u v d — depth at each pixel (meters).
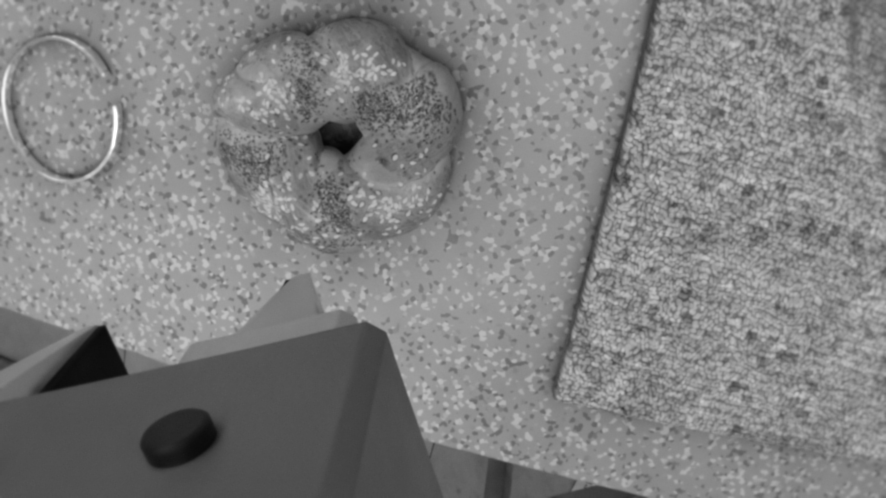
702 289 0.291
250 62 0.277
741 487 0.328
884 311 0.283
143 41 0.299
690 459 0.327
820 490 0.324
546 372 0.322
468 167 0.298
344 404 0.058
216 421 0.061
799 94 0.262
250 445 0.056
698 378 0.303
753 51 0.260
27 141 0.321
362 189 0.277
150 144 0.313
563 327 0.314
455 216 0.306
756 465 0.323
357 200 0.279
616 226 0.288
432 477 0.076
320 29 0.276
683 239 0.286
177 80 0.303
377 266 0.317
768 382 0.299
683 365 0.302
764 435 0.307
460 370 0.327
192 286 0.332
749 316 0.292
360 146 0.279
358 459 0.053
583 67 0.280
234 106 0.276
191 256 0.327
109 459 0.060
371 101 0.266
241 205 0.316
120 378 0.075
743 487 0.328
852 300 0.283
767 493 0.327
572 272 0.306
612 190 0.284
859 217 0.273
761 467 0.323
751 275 0.286
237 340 0.090
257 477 0.052
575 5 0.273
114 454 0.060
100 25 0.299
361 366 0.064
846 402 0.298
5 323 1.461
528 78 0.284
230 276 0.328
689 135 0.273
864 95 0.258
